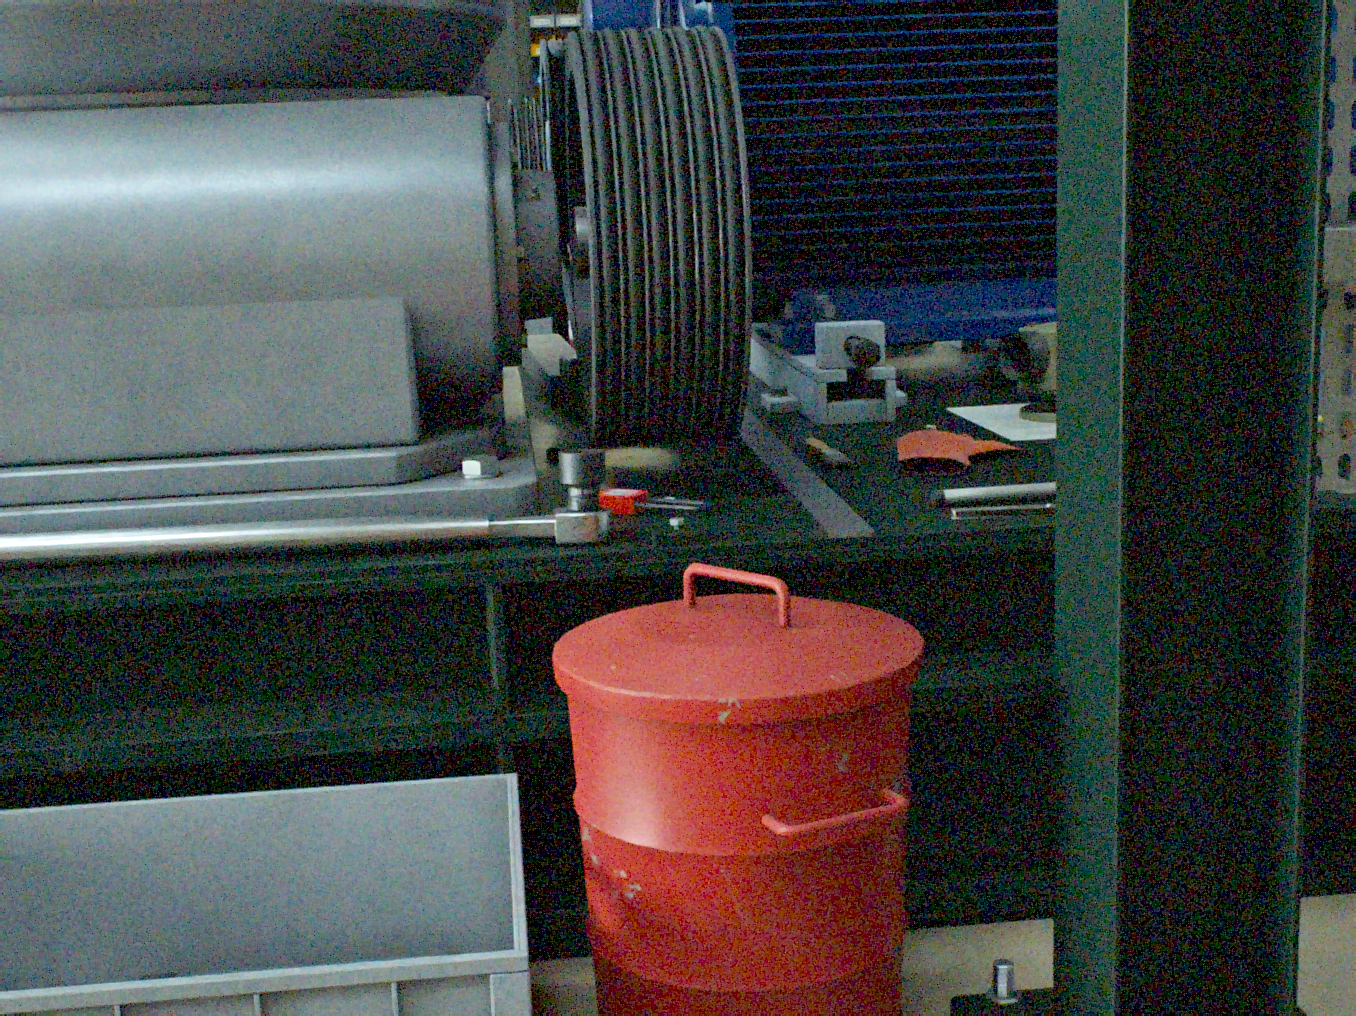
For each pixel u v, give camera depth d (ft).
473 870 5.659
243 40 6.366
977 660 6.163
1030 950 5.896
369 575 5.634
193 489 6.009
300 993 4.343
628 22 18.710
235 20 6.297
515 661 5.999
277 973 4.314
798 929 4.773
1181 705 4.732
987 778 6.269
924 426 7.924
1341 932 5.940
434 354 6.209
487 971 4.364
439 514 5.795
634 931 4.890
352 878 5.620
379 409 6.121
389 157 6.059
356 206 5.995
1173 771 4.768
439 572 5.656
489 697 5.962
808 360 8.411
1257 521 4.650
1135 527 4.619
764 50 8.548
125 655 5.851
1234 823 4.818
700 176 5.901
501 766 6.045
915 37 8.592
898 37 8.556
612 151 5.896
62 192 5.920
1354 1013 5.399
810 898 4.764
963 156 8.661
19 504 5.960
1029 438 7.505
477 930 5.700
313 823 5.571
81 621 5.814
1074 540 4.708
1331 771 6.408
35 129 6.073
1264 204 4.486
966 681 5.953
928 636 6.140
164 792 5.957
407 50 6.904
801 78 8.536
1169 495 4.612
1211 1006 4.921
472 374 6.325
